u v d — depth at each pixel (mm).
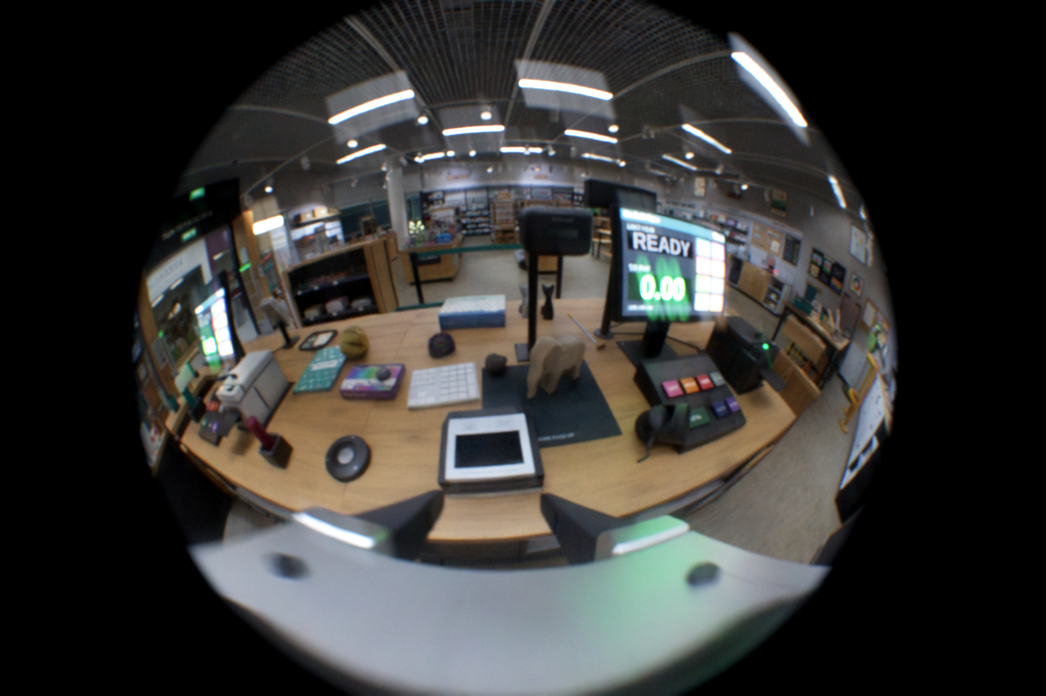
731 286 4588
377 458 352
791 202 1868
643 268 412
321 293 1860
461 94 2177
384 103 1815
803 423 1074
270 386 406
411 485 318
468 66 1323
